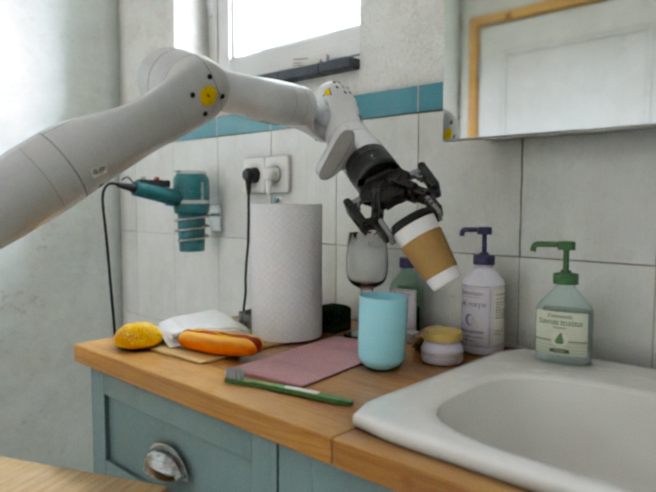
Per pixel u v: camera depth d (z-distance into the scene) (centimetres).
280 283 98.8
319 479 64.9
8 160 66.2
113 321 130.5
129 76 177.5
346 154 91.1
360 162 89.6
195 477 82.6
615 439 71.4
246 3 160.1
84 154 69.0
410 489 53.9
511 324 98.2
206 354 91.7
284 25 150.7
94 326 179.5
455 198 104.1
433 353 86.7
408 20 109.7
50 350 170.3
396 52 111.9
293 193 131.5
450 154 104.3
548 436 75.3
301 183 129.6
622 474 70.4
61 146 68.0
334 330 108.3
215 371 83.9
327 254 125.5
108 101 179.2
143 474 92.3
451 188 104.5
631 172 84.6
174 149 162.0
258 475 72.0
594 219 88.4
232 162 145.4
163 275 169.0
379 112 114.1
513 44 79.8
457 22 85.3
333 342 99.4
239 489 76.0
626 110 70.8
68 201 69.8
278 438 65.8
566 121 75.6
